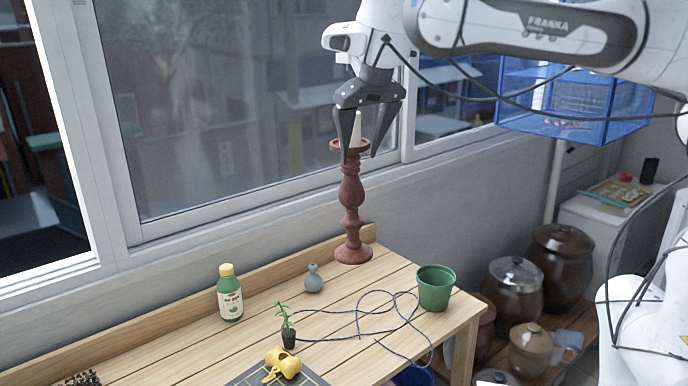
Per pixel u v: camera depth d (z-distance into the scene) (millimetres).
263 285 1270
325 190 1398
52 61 843
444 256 1900
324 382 973
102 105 951
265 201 1293
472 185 1869
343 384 971
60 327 986
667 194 2596
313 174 1382
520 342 1722
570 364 1884
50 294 967
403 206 1621
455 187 1794
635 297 682
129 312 1078
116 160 1003
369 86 684
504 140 1950
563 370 1846
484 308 1203
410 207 1648
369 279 1326
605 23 492
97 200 969
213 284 1205
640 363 628
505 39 515
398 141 1581
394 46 634
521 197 2181
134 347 1074
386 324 1145
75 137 906
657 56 522
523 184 2153
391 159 1580
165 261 1097
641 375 625
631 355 650
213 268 1190
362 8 634
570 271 1998
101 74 933
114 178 1012
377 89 697
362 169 1504
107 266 1026
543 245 2030
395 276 1339
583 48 508
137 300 1081
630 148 2799
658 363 603
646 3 506
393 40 628
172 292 1135
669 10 508
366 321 1156
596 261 2306
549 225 2144
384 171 1544
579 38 502
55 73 852
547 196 2305
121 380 986
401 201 1605
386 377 996
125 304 1065
